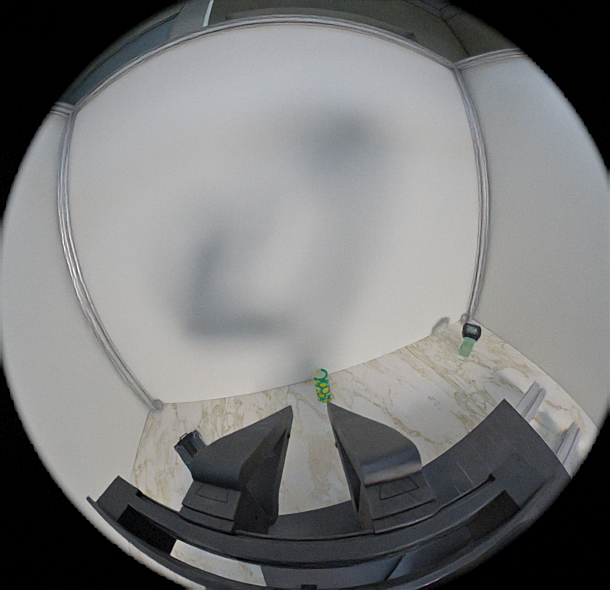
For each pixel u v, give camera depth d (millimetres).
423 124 214
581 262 87
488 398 211
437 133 224
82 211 133
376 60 149
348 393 313
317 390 291
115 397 194
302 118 186
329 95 176
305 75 155
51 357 74
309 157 211
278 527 95
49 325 83
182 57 83
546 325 185
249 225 228
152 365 264
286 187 221
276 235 242
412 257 306
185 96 128
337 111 189
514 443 97
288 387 345
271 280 263
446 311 389
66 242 122
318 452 220
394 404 272
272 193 220
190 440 220
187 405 305
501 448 104
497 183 241
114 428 155
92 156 104
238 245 234
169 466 173
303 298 286
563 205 100
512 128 132
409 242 293
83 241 151
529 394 143
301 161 211
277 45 117
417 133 220
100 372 179
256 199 218
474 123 205
